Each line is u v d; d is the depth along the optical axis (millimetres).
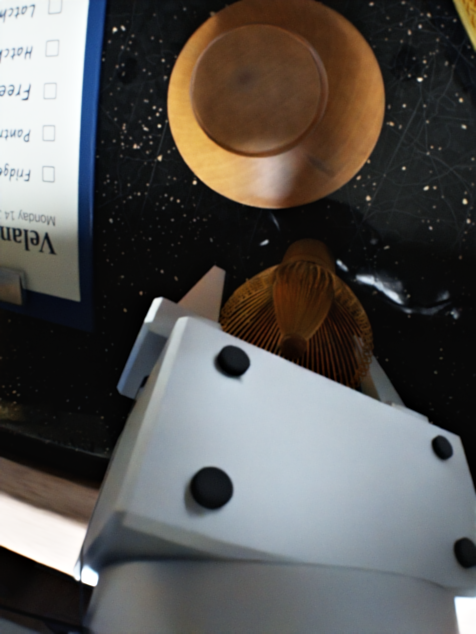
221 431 59
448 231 178
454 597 52
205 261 216
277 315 140
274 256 206
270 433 64
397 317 204
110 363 265
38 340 273
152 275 228
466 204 170
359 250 194
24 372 250
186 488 50
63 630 1980
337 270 201
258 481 56
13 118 198
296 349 119
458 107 152
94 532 60
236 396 66
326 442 68
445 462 79
